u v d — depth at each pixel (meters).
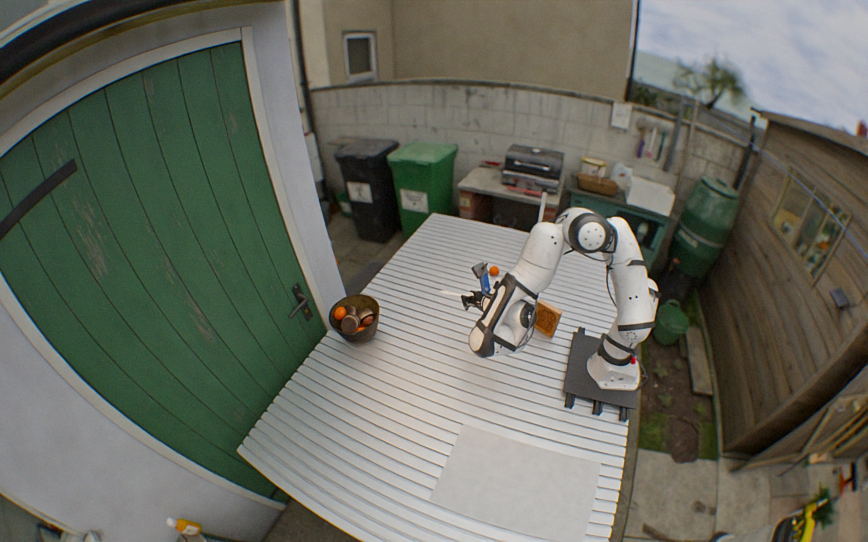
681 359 2.042
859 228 0.522
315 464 0.819
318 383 1.063
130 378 0.524
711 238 1.835
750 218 1.727
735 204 1.637
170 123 0.509
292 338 1.228
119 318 0.489
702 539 0.960
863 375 0.425
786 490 0.923
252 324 0.997
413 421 0.958
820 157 0.799
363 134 3.168
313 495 0.738
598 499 0.726
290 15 2.217
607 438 0.872
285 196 1.003
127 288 0.507
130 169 0.443
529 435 0.921
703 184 1.792
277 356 1.155
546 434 0.908
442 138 2.866
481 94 2.432
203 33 0.466
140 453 0.526
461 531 0.682
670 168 2.114
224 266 0.831
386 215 3.072
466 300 1.099
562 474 0.797
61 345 0.302
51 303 0.274
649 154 2.082
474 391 1.045
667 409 1.734
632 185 1.956
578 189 2.191
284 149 0.934
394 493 0.769
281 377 1.198
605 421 0.928
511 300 0.804
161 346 0.634
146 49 0.338
